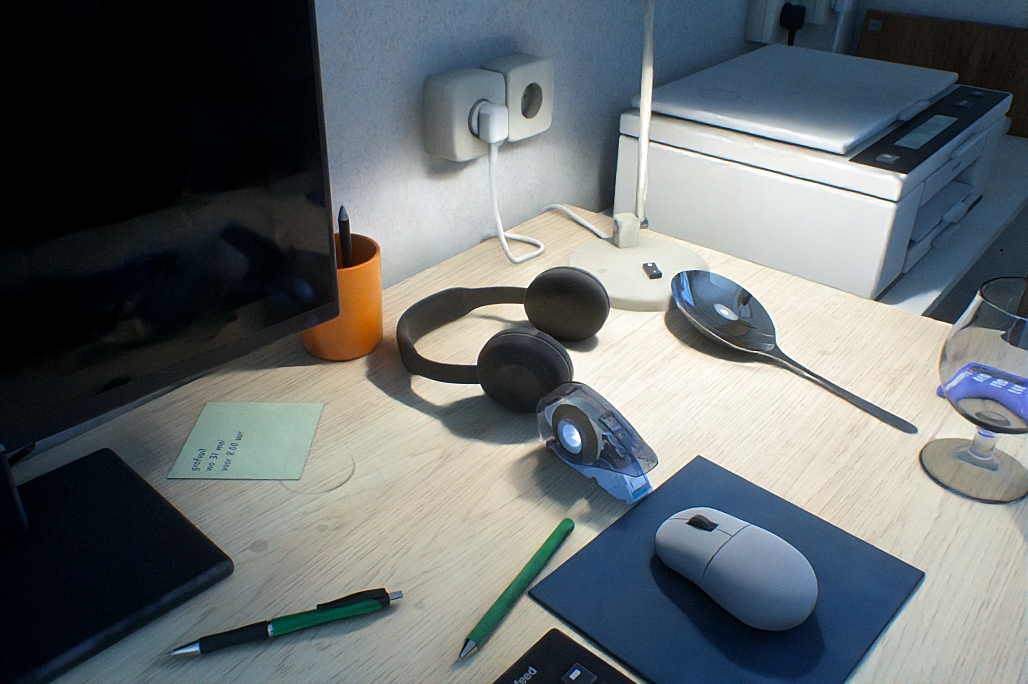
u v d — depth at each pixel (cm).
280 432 71.9
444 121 90.8
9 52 45.2
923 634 55.3
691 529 58.3
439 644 54.0
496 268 98.4
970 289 167.3
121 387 56.8
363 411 74.7
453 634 54.7
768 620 53.3
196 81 53.1
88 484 64.1
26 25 45.4
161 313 57.0
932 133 103.3
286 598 57.0
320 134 61.2
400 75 88.1
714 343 85.1
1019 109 163.5
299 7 56.4
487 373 72.9
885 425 74.1
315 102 59.9
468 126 91.9
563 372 71.3
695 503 64.9
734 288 88.5
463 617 55.8
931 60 170.2
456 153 92.0
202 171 55.5
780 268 103.8
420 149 93.8
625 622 55.3
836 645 54.1
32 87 46.6
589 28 110.0
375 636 54.5
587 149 118.8
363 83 84.7
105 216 52.0
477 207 104.6
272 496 65.4
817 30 165.8
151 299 56.1
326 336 79.7
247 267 60.6
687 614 55.9
